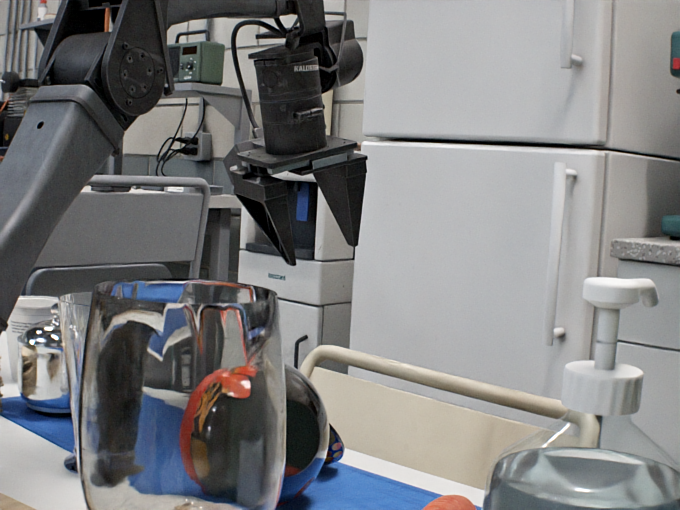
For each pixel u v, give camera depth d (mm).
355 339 2072
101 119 648
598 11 1651
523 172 1772
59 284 1788
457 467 1031
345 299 2540
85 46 658
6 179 622
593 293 336
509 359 1803
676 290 1635
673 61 1749
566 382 343
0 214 599
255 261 2624
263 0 805
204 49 2921
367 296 2046
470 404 1867
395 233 1989
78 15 698
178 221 1945
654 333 1666
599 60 1658
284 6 834
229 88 2990
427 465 1057
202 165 3429
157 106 3620
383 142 2009
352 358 1207
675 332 1637
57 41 682
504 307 1809
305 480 696
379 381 2028
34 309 1025
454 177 1882
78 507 676
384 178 2005
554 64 1718
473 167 1850
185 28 3486
